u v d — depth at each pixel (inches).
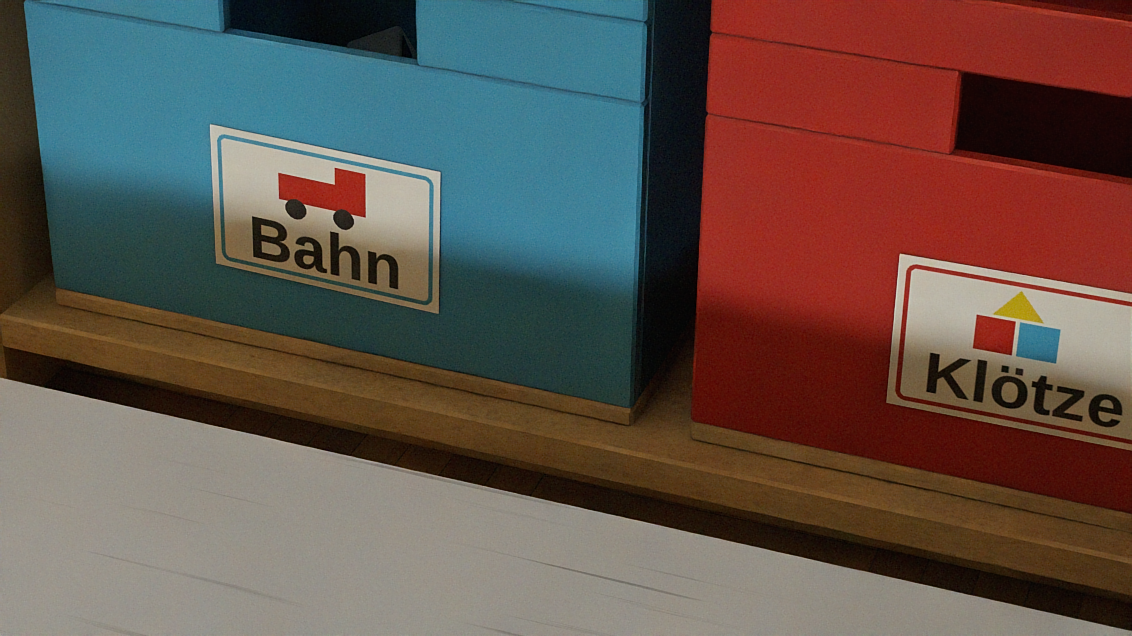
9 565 24.06
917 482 37.54
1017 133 45.58
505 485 41.59
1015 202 34.55
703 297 37.34
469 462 42.24
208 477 25.54
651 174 37.27
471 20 36.46
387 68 37.45
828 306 36.58
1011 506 37.12
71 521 24.77
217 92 38.91
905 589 23.89
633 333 38.20
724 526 40.56
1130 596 38.59
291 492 25.30
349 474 25.63
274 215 39.67
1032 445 36.43
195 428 26.41
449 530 24.71
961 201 34.86
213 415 43.53
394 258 39.17
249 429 43.12
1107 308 34.79
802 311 36.79
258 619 23.31
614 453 38.60
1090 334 35.10
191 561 24.16
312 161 38.83
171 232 40.72
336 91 38.03
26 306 42.49
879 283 36.04
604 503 41.13
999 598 38.82
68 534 24.56
